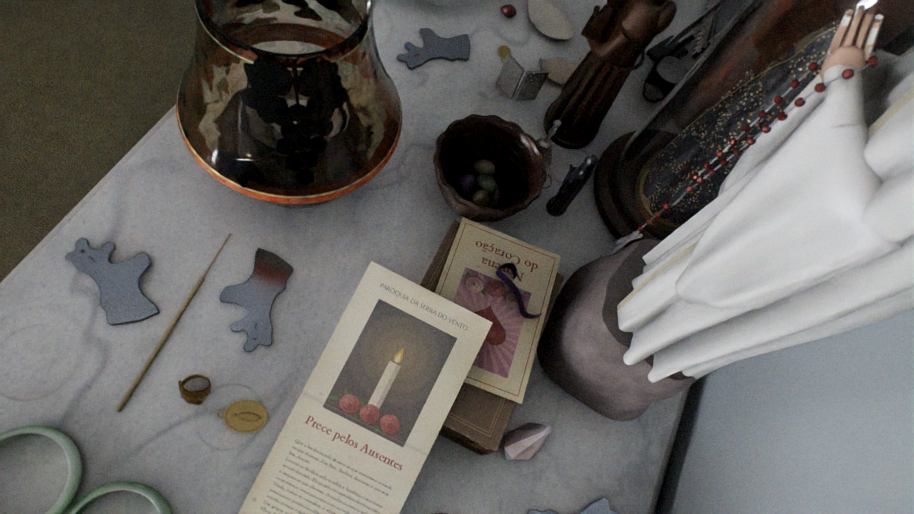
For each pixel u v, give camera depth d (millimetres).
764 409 426
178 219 469
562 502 447
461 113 575
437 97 576
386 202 517
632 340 407
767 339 297
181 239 463
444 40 603
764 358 459
